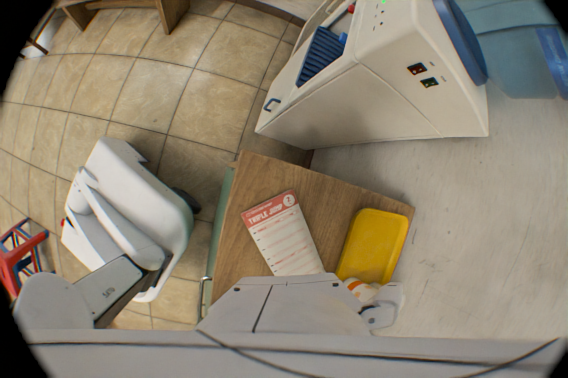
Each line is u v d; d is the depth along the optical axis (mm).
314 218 313
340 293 100
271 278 146
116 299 255
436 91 224
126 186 477
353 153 748
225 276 266
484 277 235
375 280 406
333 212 327
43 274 83
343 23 402
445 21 145
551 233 117
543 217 141
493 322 173
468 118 240
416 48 162
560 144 101
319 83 338
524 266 159
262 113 872
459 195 340
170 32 665
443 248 348
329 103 417
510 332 126
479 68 169
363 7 230
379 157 612
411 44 159
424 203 426
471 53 155
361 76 273
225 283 267
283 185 284
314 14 764
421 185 445
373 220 367
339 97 373
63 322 72
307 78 429
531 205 172
